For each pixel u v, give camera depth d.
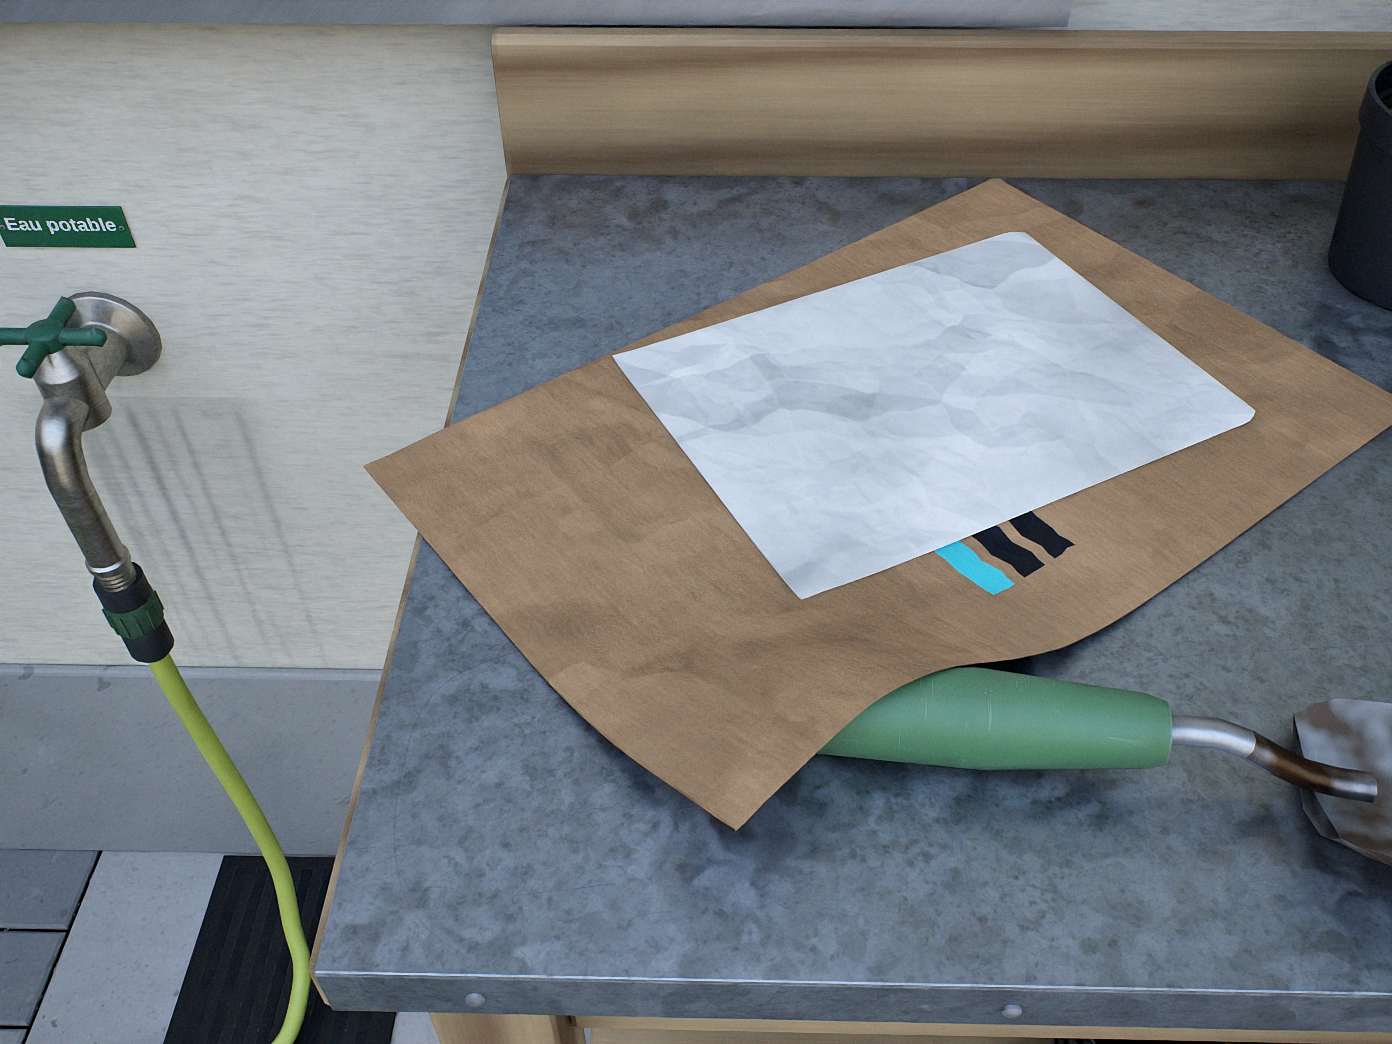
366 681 1.100
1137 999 0.356
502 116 0.657
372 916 0.370
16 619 1.067
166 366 0.861
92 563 0.829
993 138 0.659
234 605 1.047
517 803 0.397
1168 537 0.477
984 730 0.380
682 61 0.632
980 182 0.667
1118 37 0.622
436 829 0.390
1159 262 0.612
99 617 1.062
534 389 0.543
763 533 0.478
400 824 0.392
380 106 0.718
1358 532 0.480
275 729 1.157
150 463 0.929
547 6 0.631
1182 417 0.525
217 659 1.101
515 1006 0.370
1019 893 0.374
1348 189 0.579
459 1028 0.436
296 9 0.636
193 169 0.750
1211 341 0.565
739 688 0.405
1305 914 0.369
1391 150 0.536
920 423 0.524
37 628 1.075
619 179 0.672
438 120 0.723
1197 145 0.659
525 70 0.638
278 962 1.239
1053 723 0.378
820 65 0.632
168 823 1.285
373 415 0.889
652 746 0.395
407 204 0.764
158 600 0.886
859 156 0.668
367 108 0.719
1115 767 0.384
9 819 1.287
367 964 0.359
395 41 0.689
